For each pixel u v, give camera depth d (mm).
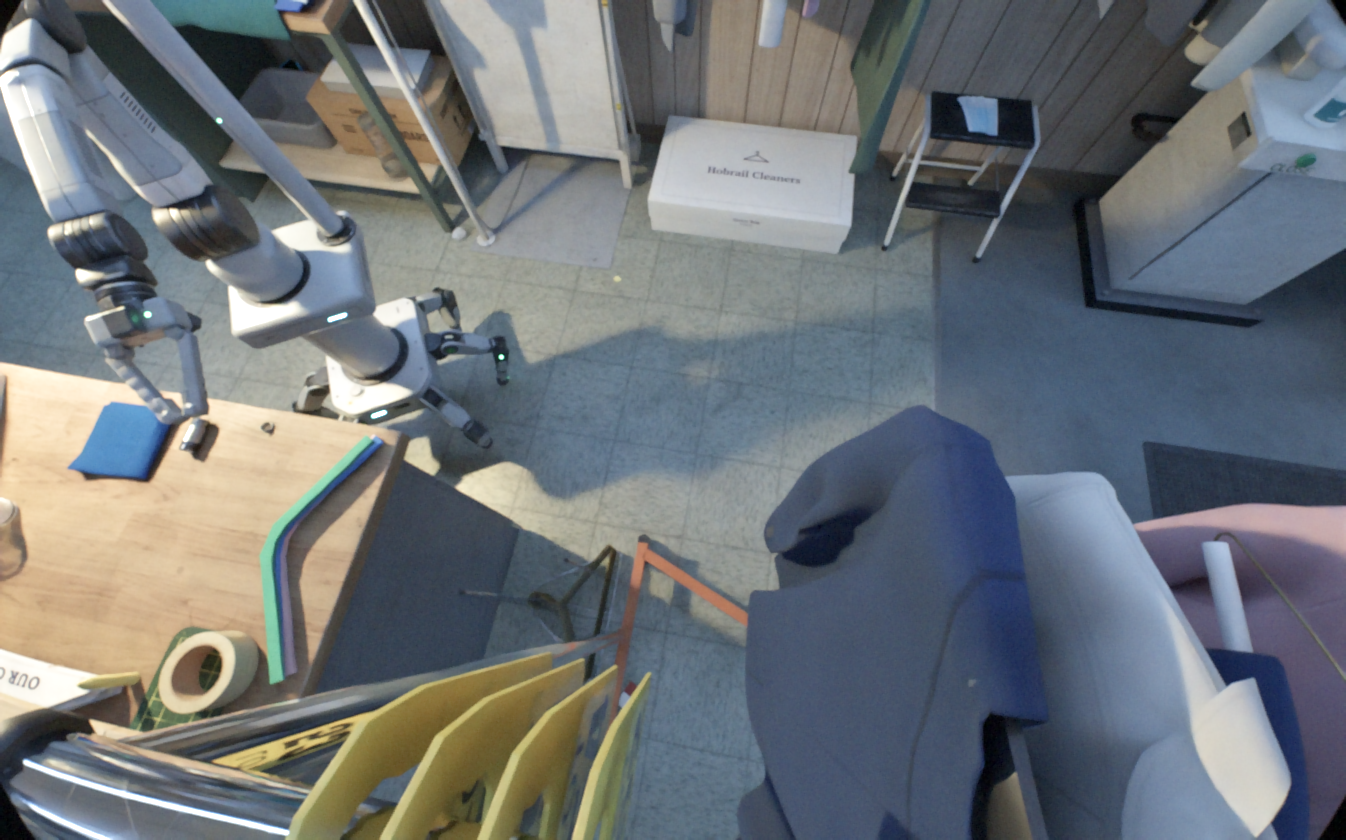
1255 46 1172
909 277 2155
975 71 1915
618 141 2075
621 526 1811
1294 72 1317
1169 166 1860
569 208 2314
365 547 936
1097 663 309
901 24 1379
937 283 2138
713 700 1612
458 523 1349
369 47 1988
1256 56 1197
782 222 2083
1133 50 1771
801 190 2102
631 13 1936
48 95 730
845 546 616
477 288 2178
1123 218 2042
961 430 369
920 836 278
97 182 754
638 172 2389
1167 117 1893
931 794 275
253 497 951
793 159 2162
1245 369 1975
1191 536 480
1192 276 1902
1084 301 2097
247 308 1171
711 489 1852
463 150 2173
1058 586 355
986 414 1932
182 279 2224
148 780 149
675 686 1628
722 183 2123
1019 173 1911
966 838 241
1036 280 2137
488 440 1825
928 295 2122
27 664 830
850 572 487
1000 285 2132
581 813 130
